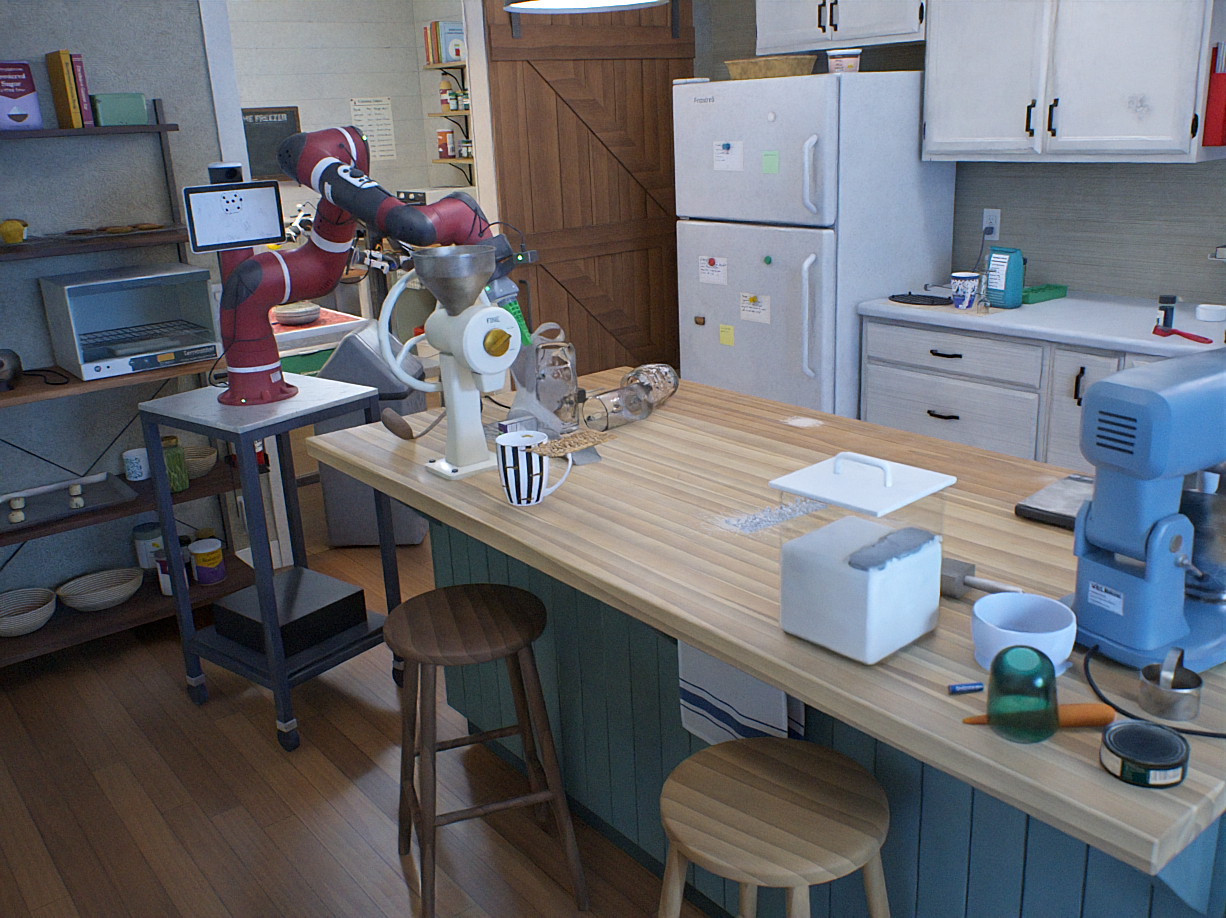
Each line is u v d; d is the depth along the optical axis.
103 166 3.499
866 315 3.852
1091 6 3.294
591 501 2.061
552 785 2.231
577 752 2.476
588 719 2.407
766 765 1.671
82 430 3.625
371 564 4.151
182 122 3.620
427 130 7.063
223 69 3.652
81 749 2.996
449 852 2.504
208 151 3.690
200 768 2.880
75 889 2.441
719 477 2.159
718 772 1.658
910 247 4.002
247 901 2.377
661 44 4.708
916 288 4.075
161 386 3.728
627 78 4.653
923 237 4.038
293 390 2.952
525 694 2.450
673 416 2.600
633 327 4.944
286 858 2.510
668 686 2.142
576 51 4.447
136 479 3.627
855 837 1.494
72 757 2.959
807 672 1.408
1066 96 3.415
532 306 4.593
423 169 7.149
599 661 2.318
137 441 3.743
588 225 4.686
